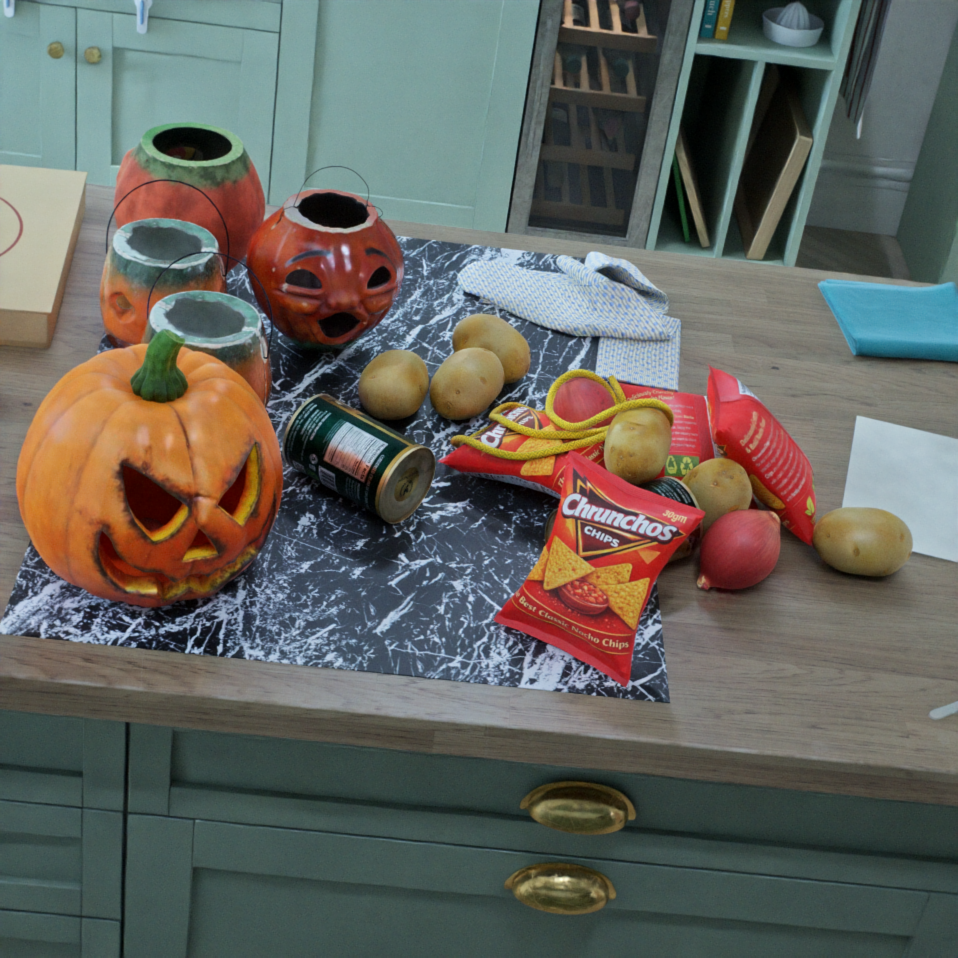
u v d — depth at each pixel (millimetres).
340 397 1916
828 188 4460
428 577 1685
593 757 1553
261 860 1685
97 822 1660
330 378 1944
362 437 1722
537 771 1628
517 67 3682
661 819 1660
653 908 1714
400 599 1653
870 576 1775
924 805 1635
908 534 1751
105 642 1556
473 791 1643
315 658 1573
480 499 1797
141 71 3705
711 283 2233
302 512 1743
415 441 1866
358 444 1719
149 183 1962
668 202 4132
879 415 2026
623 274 2156
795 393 2042
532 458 1759
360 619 1623
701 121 4296
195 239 1927
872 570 1746
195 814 1653
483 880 1696
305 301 1880
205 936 1755
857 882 1692
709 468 1737
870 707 1614
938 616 1736
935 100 4314
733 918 1721
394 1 3616
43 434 1545
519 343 1948
